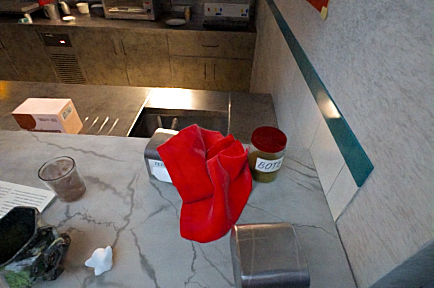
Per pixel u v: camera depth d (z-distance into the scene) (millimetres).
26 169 542
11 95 1125
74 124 891
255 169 511
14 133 639
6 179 519
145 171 546
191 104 1098
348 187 418
